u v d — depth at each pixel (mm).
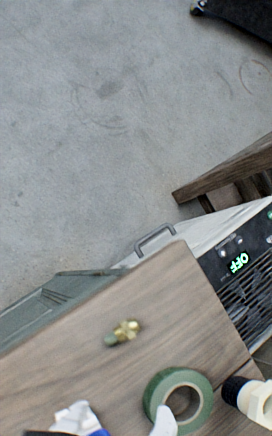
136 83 1292
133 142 1260
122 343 336
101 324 332
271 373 839
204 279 368
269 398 327
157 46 1340
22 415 300
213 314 367
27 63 1180
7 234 1100
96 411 320
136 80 1294
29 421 301
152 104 1301
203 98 1370
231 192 1226
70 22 1245
